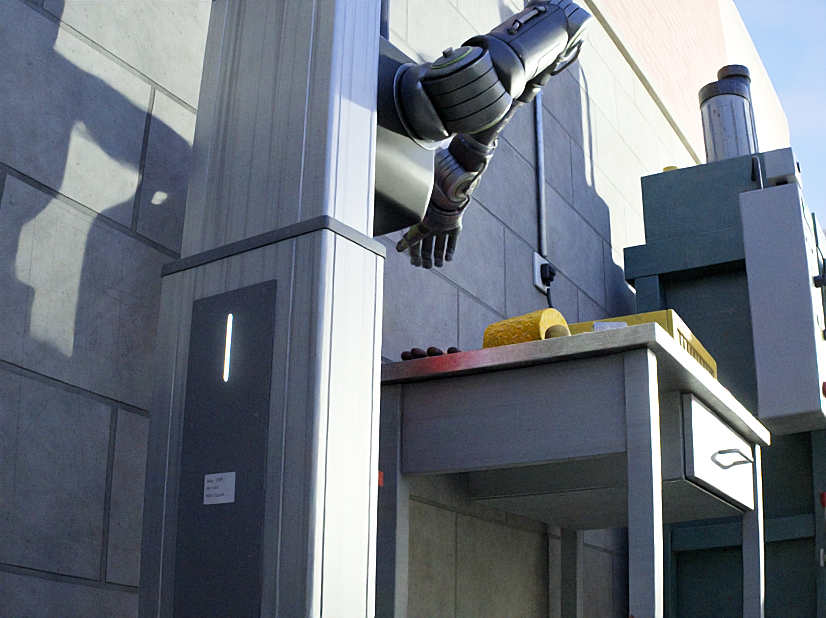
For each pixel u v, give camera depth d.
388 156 1.317
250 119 1.254
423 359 1.691
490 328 1.759
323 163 1.154
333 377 1.066
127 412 1.283
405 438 1.695
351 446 1.068
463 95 1.311
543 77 1.554
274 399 1.074
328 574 1.000
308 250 1.107
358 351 1.108
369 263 1.154
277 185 1.188
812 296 2.385
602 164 3.157
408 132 1.358
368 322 1.132
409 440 1.690
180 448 1.138
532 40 1.393
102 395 1.250
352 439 1.072
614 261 3.101
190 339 1.176
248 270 1.154
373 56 1.265
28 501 1.116
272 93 1.243
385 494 1.672
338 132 1.176
